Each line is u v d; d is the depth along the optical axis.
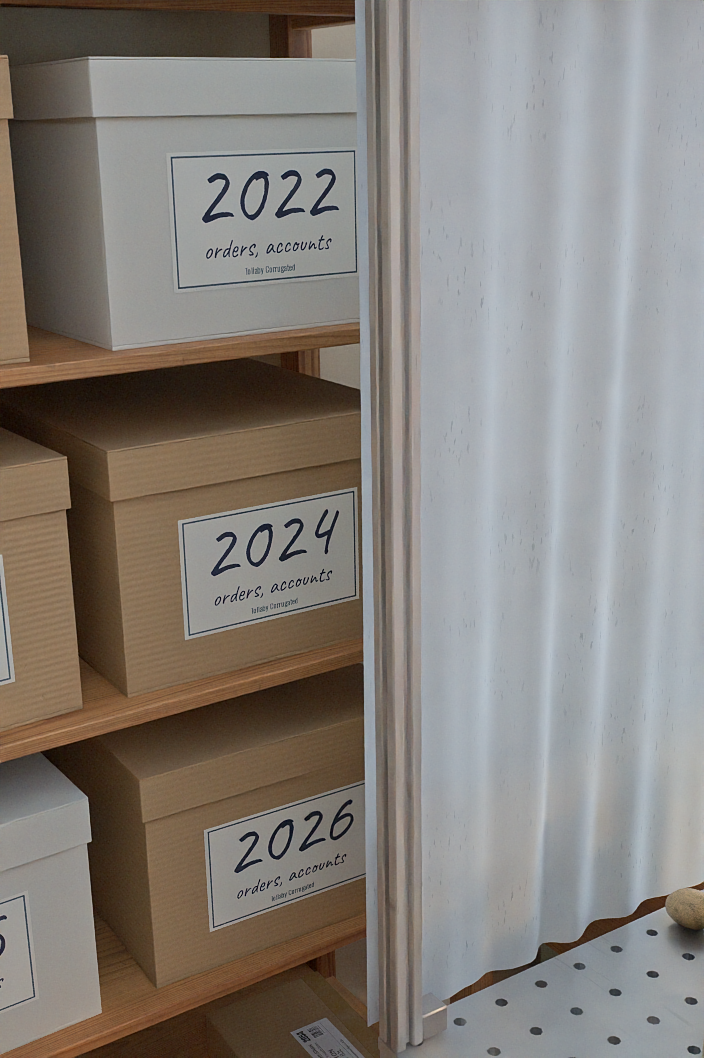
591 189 1.156
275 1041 1.678
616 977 1.320
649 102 1.171
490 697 1.238
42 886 1.250
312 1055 1.651
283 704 1.441
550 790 1.324
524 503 1.199
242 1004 1.750
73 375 1.114
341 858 1.446
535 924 1.338
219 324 1.208
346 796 1.428
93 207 1.134
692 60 1.177
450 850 1.246
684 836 1.450
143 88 1.110
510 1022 1.258
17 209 1.286
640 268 1.215
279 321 1.242
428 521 1.143
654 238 1.210
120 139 1.114
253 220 1.201
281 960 1.404
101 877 1.458
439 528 1.147
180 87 1.128
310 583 1.334
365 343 1.059
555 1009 1.275
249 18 1.557
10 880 1.229
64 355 1.140
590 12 1.107
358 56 0.990
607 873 1.402
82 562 1.293
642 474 1.275
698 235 1.233
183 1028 1.805
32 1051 1.272
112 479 1.185
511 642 1.233
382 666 1.119
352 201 1.254
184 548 1.246
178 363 1.166
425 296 1.085
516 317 1.143
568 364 1.190
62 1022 1.300
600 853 1.392
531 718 1.263
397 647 1.098
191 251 1.174
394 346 1.022
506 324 1.137
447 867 1.249
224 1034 1.693
